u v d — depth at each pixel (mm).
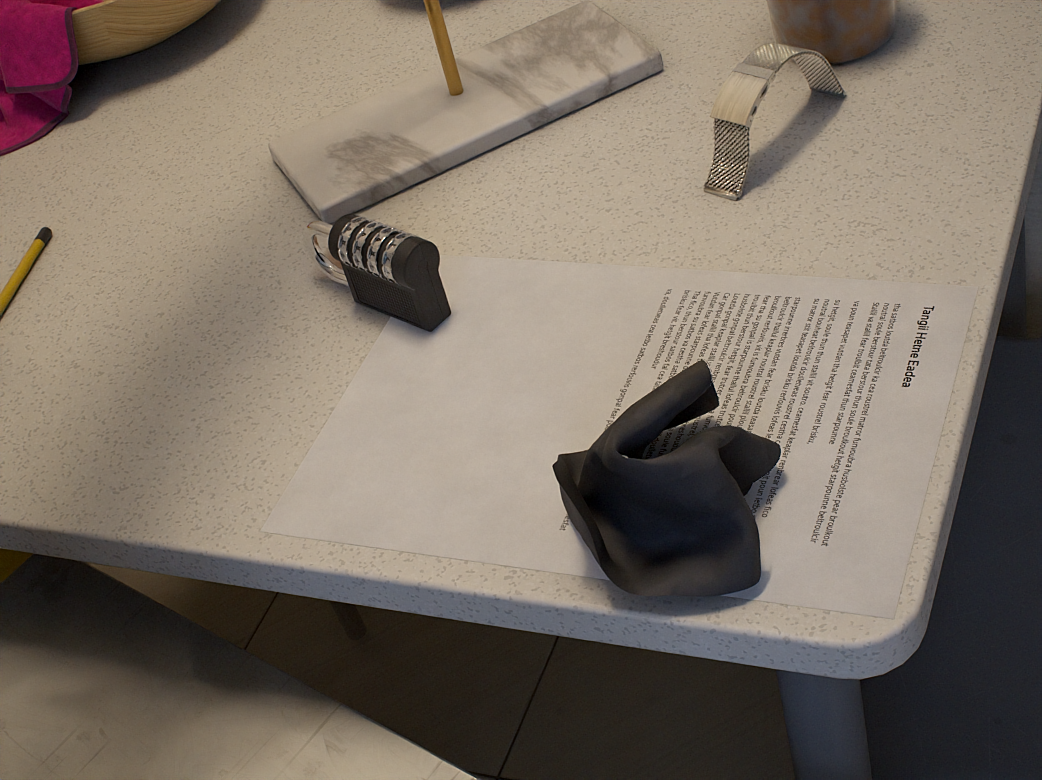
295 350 872
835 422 747
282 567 757
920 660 964
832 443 737
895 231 840
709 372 690
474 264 895
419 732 1620
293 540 765
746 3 1041
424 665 1683
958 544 1023
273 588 773
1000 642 961
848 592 673
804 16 945
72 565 928
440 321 860
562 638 1670
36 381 902
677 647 693
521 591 712
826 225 855
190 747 811
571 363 816
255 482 801
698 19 1038
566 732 1582
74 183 1054
